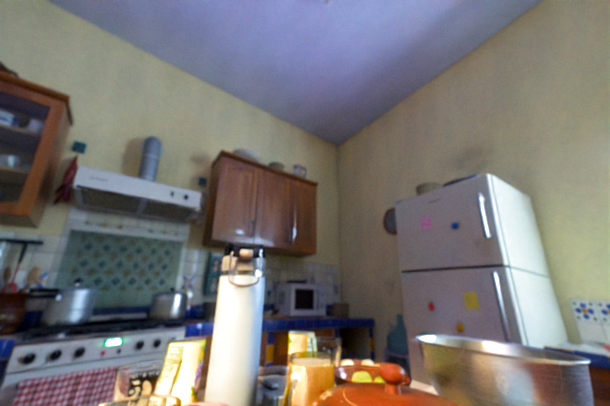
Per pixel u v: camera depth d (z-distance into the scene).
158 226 2.505
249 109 3.376
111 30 2.631
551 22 2.252
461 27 2.498
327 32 2.516
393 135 3.324
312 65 2.846
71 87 2.392
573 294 1.883
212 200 2.669
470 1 2.306
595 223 1.861
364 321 2.949
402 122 3.245
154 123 2.688
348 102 3.339
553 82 2.162
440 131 2.817
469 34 2.561
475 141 2.520
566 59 2.131
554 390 0.420
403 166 3.117
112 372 1.625
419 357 1.901
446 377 0.485
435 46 2.656
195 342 0.618
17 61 2.250
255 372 0.438
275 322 2.329
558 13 2.230
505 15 2.424
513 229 1.777
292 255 3.222
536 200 2.103
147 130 2.639
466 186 1.825
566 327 1.886
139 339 1.769
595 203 1.876
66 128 2.226
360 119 3.637
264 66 2.876
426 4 2.310
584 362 0.438
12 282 1.934
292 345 0.741
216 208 2.522
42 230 2.107
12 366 1.486
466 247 1.762
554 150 2.077
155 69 2.813
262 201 2.836
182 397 0.586
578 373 0.434
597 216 1.860
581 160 1.961
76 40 2.492
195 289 2.571
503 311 1.517
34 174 1.899
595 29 2.046
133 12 2.460
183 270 2.548
